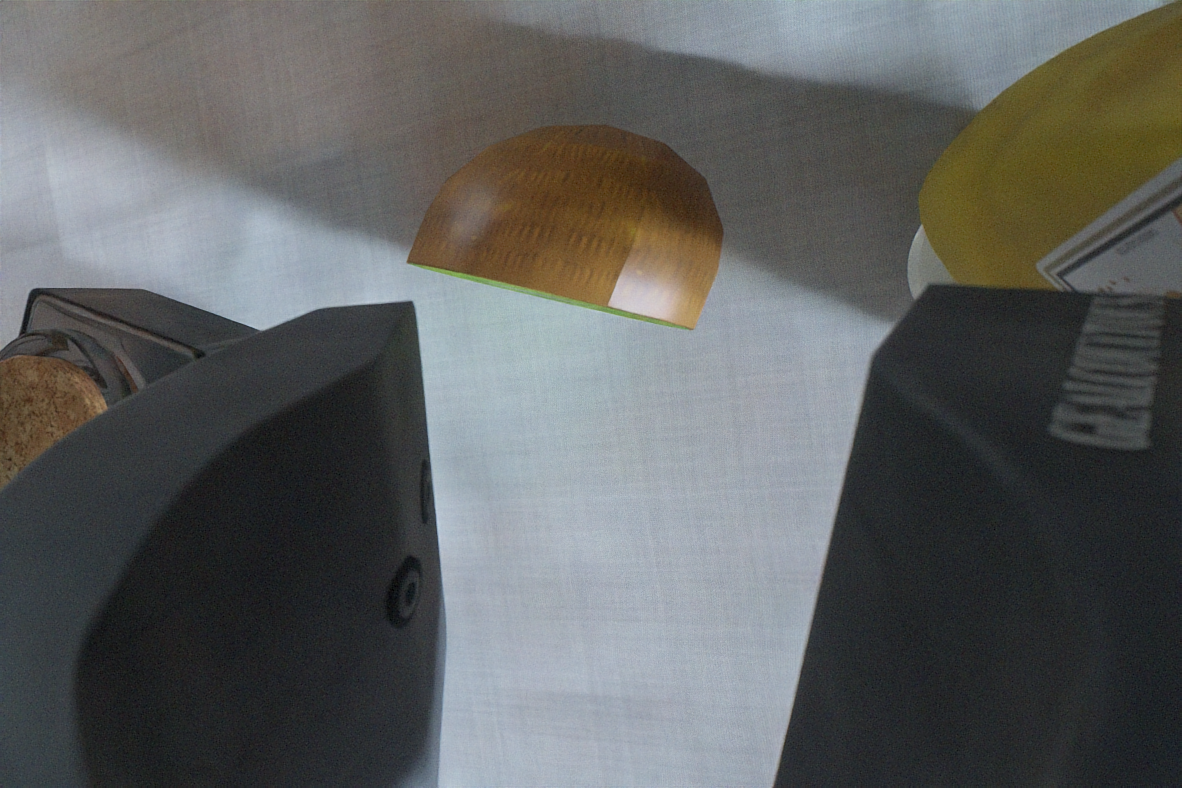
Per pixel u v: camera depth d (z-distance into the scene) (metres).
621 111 0.165
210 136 0.215
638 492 0.173
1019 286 0.108
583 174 0.129
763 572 0.164
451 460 0.193
